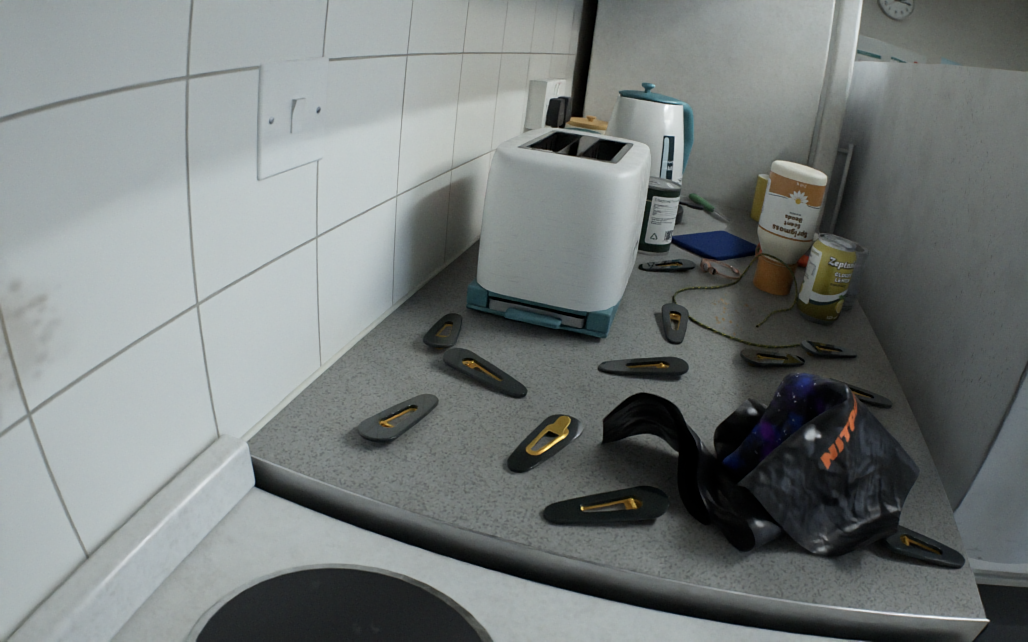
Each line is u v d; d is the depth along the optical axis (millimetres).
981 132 646
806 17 1129
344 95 484
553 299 660
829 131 1220
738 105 1258
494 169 637
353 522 433
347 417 501
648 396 478
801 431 408
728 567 391
